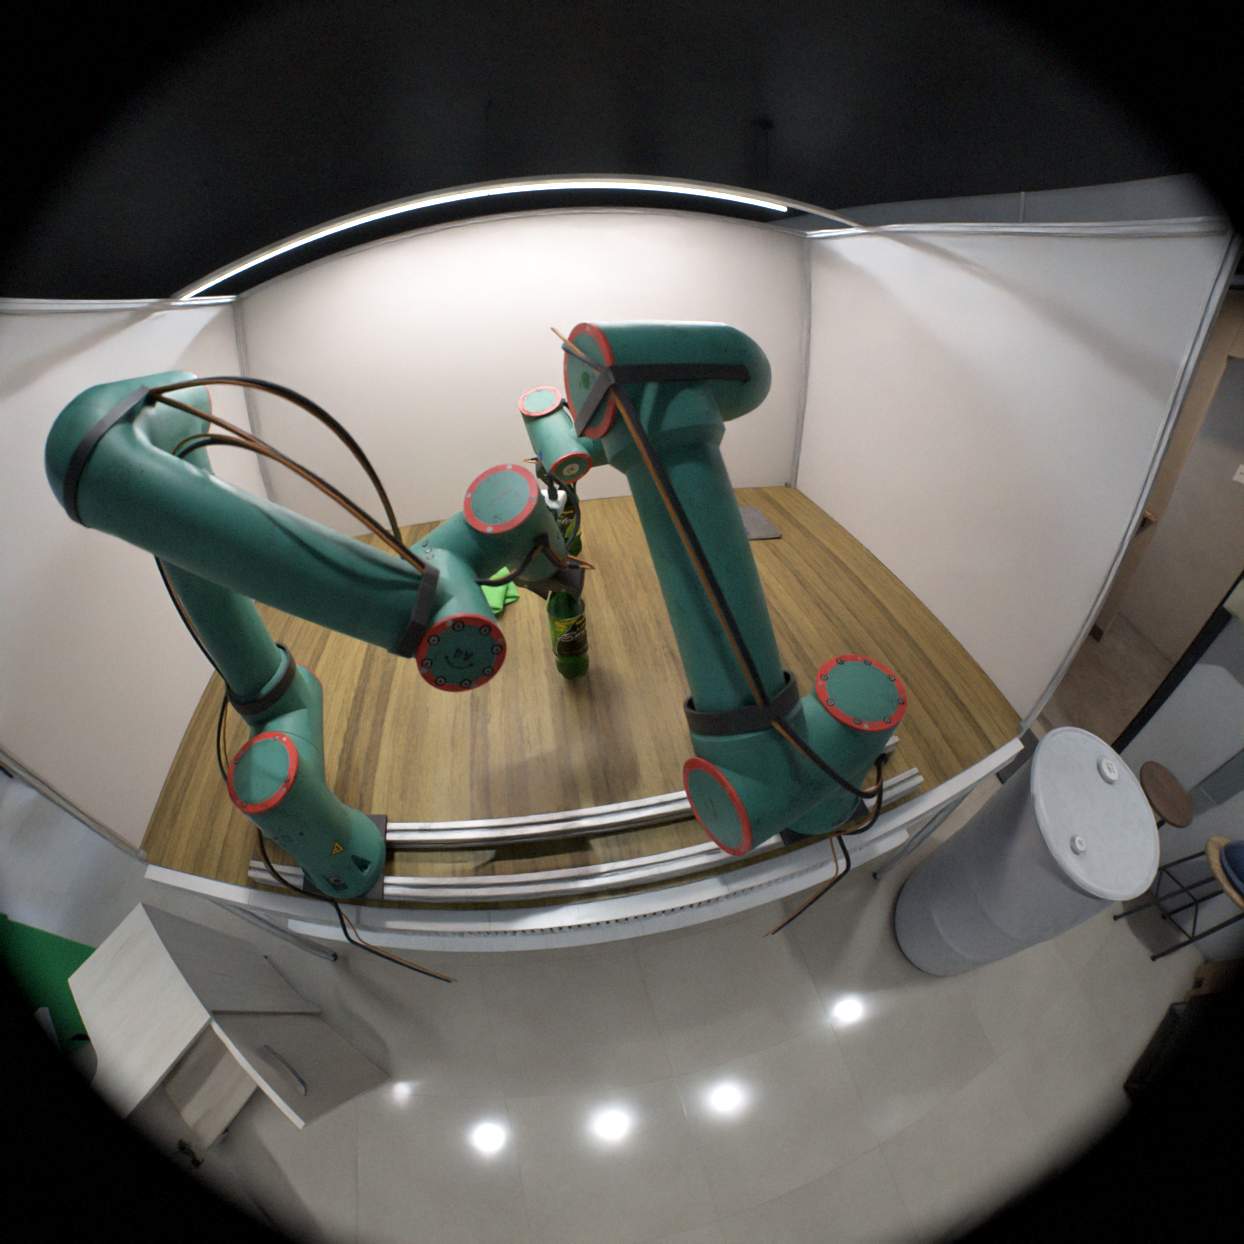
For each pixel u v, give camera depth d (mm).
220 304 670
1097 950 563
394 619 325
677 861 520
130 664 484
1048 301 383
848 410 1147
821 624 935
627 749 702
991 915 563
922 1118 402
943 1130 357
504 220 874
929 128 624
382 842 501
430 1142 433
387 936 808
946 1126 363
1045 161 501
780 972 909
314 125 575
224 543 220
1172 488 1104
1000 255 433
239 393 891
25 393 204
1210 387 724
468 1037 735
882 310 855
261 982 564
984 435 676
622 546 1209
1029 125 402
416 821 579
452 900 472
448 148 1073
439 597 353
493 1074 645
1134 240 191
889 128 716
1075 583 503
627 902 497
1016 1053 443
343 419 1108
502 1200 337
